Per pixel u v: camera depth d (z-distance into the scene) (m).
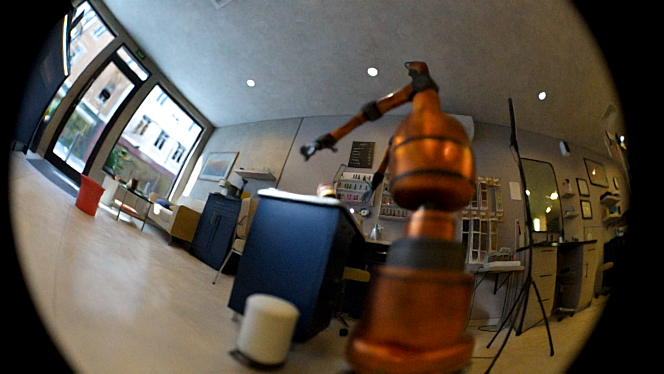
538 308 0.632
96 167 1.668
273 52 2.075
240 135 3.546
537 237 1.169
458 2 0.910
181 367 0.273
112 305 0.309
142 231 1.804
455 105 2.031
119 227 1.276
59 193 0.583
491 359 0.429
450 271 0.462
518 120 1.671
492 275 1.295
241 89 2.808
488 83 1.515
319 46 1.896
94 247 0.550
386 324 0.438
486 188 1.643
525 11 0.513
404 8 1.214
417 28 1.361
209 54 2.166
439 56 1.545
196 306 0.767
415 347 0.353
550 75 0.838
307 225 0.907
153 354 0.251
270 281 0.830
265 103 3.034
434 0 1.011
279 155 2.924
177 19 1.527
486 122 2.014
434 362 0.293
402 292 0.460
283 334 0.522
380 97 2.377
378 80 2.138
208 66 2.392
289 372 0.473
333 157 2.583
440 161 0.590
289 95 2.761
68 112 0.958
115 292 0.393
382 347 0.373
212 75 2.572
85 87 1.152
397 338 0.391
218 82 2.713
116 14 1.016
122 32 1.388
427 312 0.392
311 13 1.513
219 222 2.145
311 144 0.989
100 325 0.178
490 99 1.682
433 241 0.515
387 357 0.330
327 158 2.607
